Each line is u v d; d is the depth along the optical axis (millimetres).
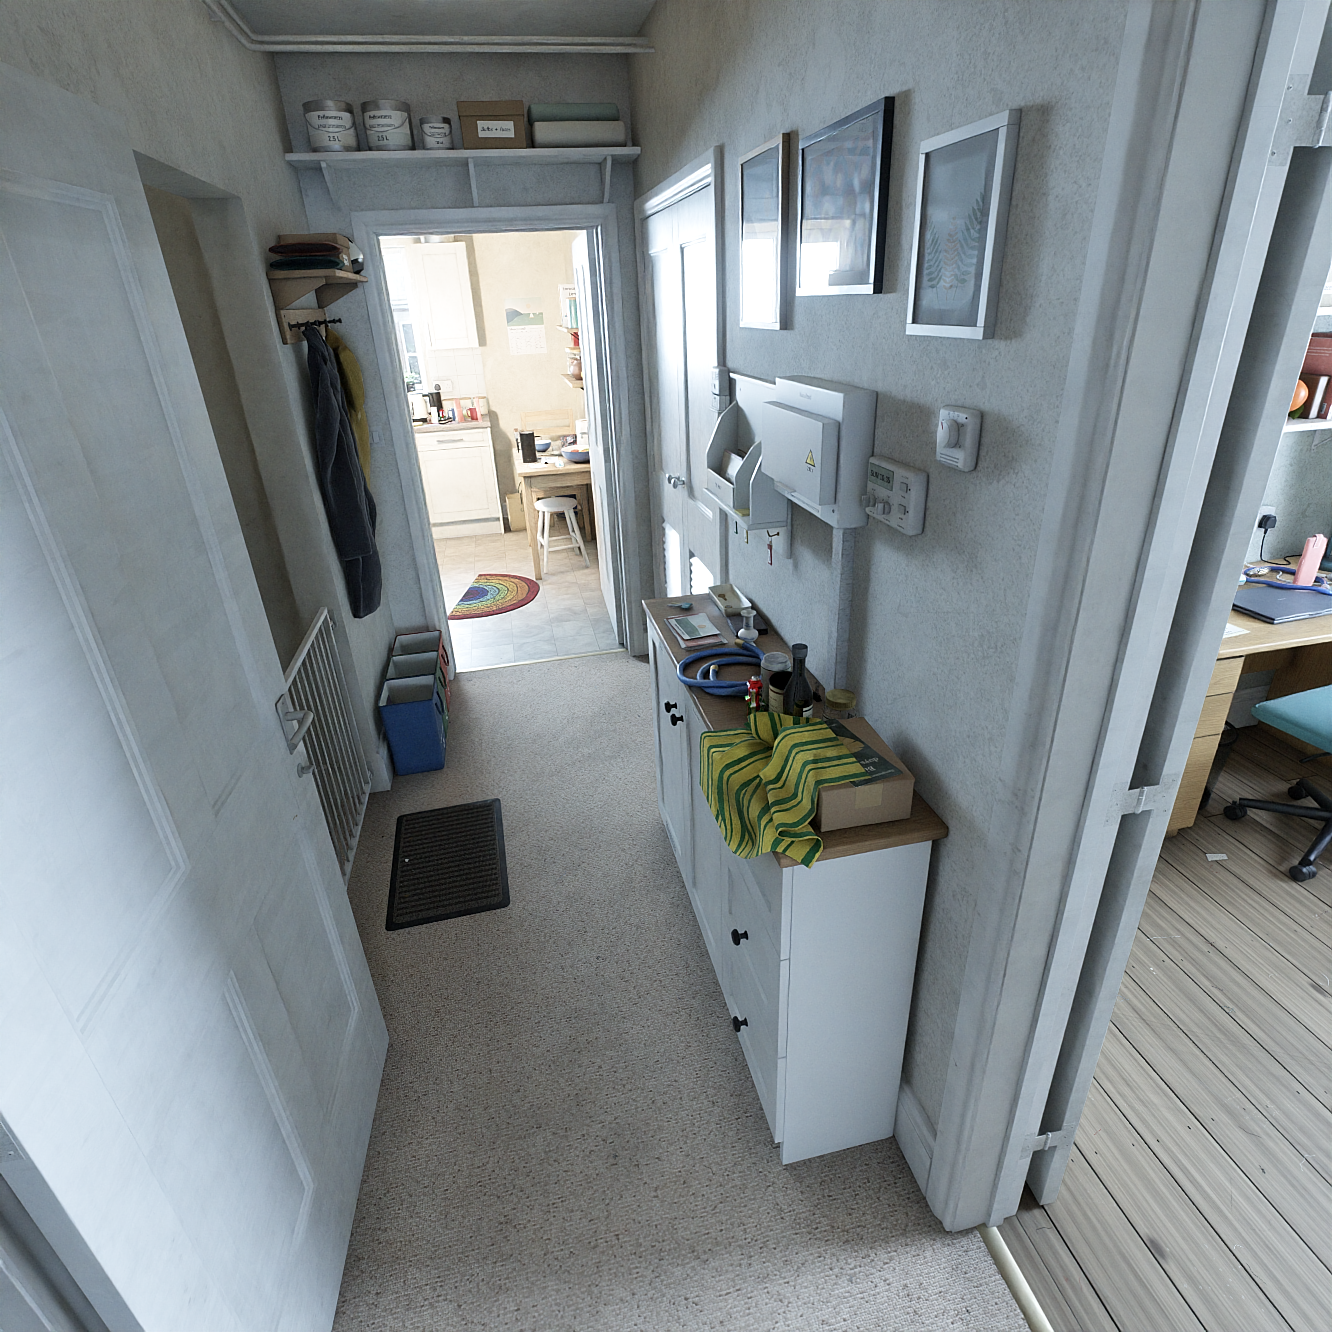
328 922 1633
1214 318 802
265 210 2367
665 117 2523
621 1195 1602
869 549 1479
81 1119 812
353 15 2441
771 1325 1388
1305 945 2108
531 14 2513
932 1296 1416
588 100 2990
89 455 972
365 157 2745
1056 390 929
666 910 2343
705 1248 1506
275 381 2337
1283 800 2685
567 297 4751
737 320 2074
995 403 1046
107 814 932
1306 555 2476
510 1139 1721
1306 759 2276
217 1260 1067
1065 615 951
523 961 2187
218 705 1251
